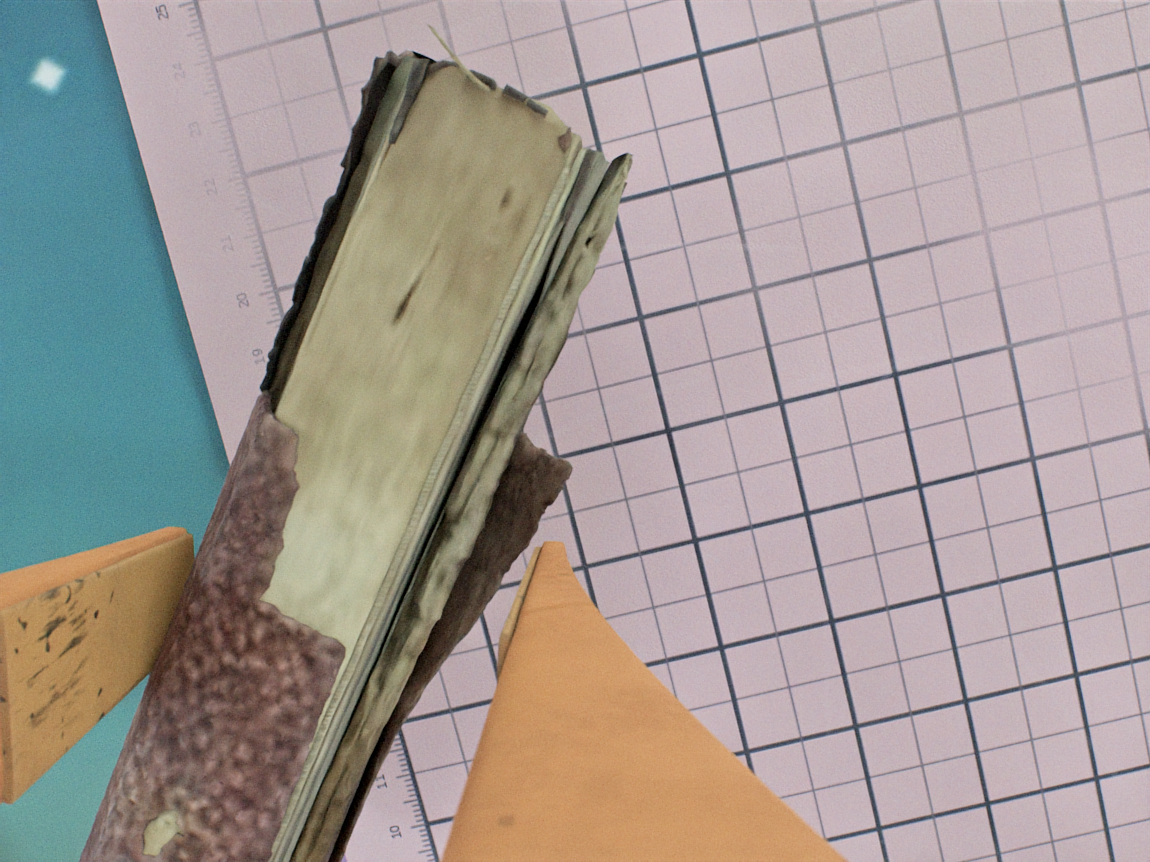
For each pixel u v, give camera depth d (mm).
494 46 206
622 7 205
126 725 227
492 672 221
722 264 210
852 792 222
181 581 146
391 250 116
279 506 119
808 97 206
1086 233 207
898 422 213
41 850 231
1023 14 203
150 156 211
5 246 216
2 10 210
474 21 206
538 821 57
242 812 123
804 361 212
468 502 131
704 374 213
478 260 116
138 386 219
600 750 68
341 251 117
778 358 212
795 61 205
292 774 123
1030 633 217
